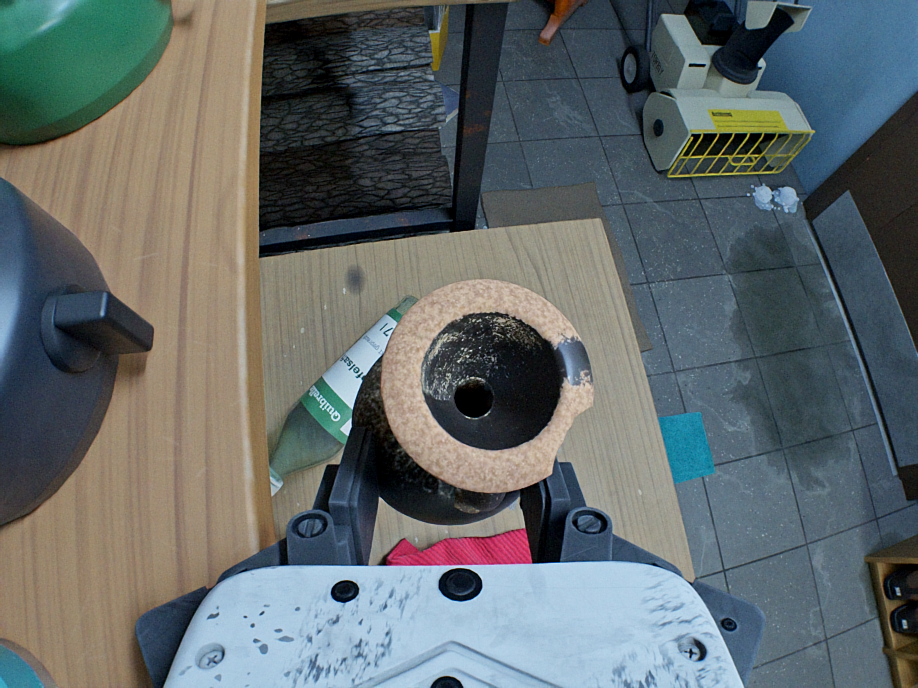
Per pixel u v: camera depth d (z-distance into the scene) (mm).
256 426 164
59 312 116
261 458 164
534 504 149
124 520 143
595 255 665
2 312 107
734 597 113
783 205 1771
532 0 2036
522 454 120
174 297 168
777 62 1787
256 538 147
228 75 201
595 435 590
